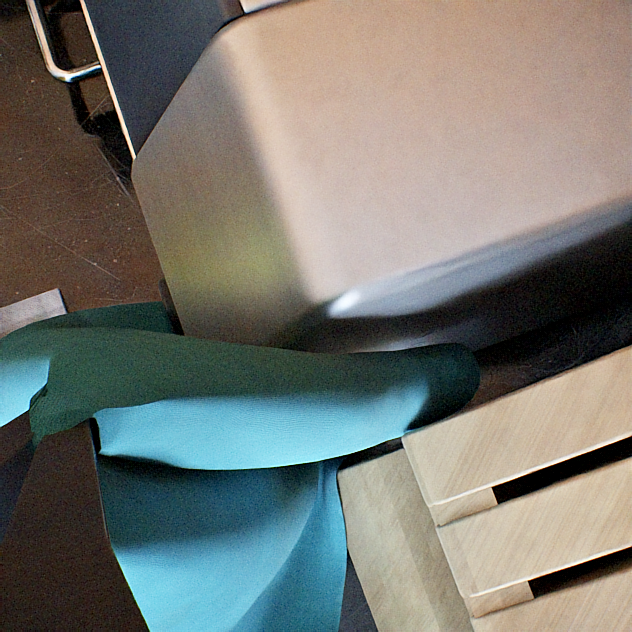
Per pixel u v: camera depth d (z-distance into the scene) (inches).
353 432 7.70
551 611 8.15
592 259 9.82
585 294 13.06
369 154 7.59
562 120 7.70
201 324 9.25
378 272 7.40
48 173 16.42
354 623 15.09
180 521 6.42
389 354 8.61
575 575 8.52
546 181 7.59
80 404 4.59
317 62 7.74
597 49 7.84
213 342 6.94
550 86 7.76
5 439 4.35
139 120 9.73
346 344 9.29
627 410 7.98
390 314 8.47
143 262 16.16
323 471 15.34
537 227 7.54
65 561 3.33
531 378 15.96
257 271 8.11
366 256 7.42
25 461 4.31
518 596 8.29
